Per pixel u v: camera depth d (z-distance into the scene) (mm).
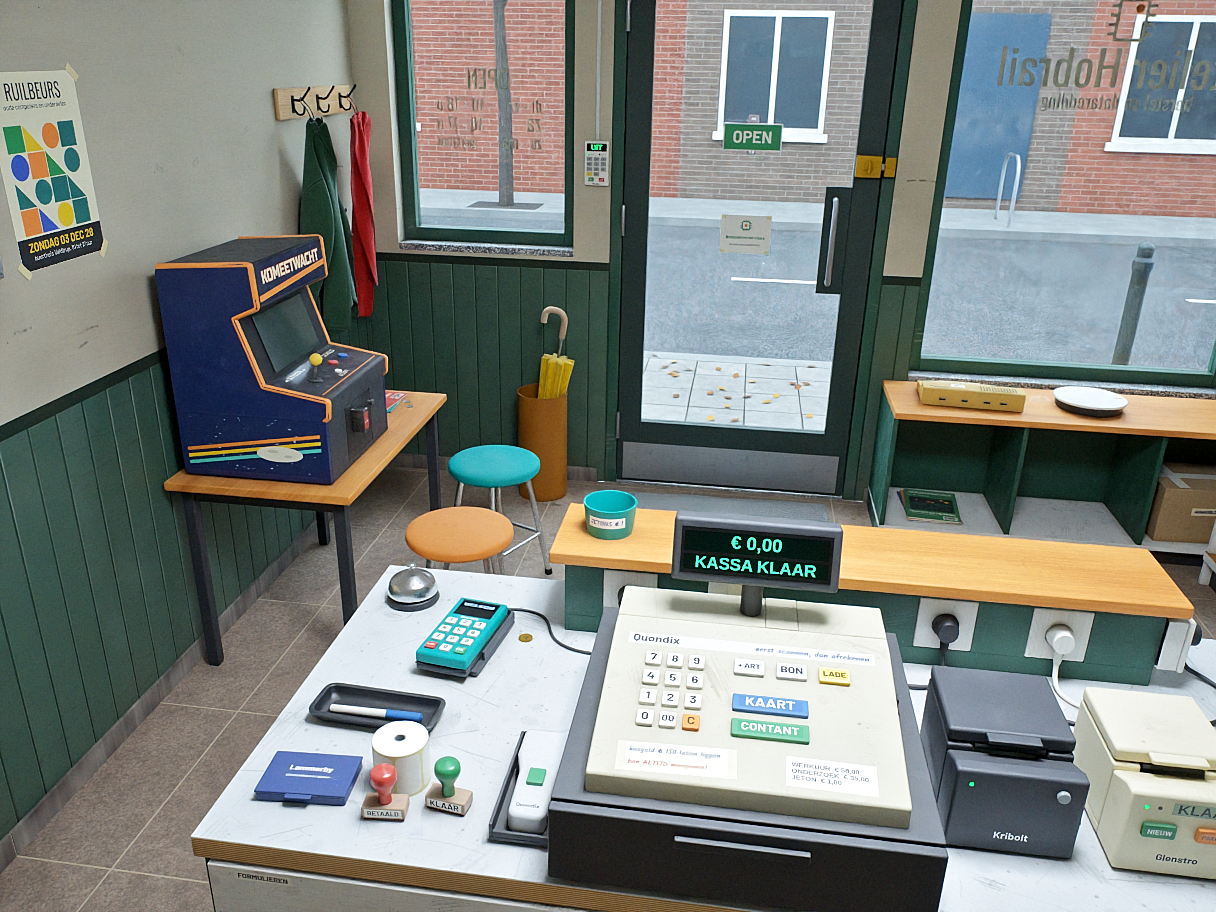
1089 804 1168
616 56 3711
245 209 3130
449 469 3324
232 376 2658
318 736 1287
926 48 3543
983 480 4094
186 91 2758
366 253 3880
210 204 2924
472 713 1338
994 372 4022
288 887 1119
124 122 2496
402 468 4483
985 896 1058
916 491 4089
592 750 1064
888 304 3904
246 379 2655
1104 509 3992
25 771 2308
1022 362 4011
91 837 2344
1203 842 1057
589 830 1027
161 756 2619
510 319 4164
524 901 1082
